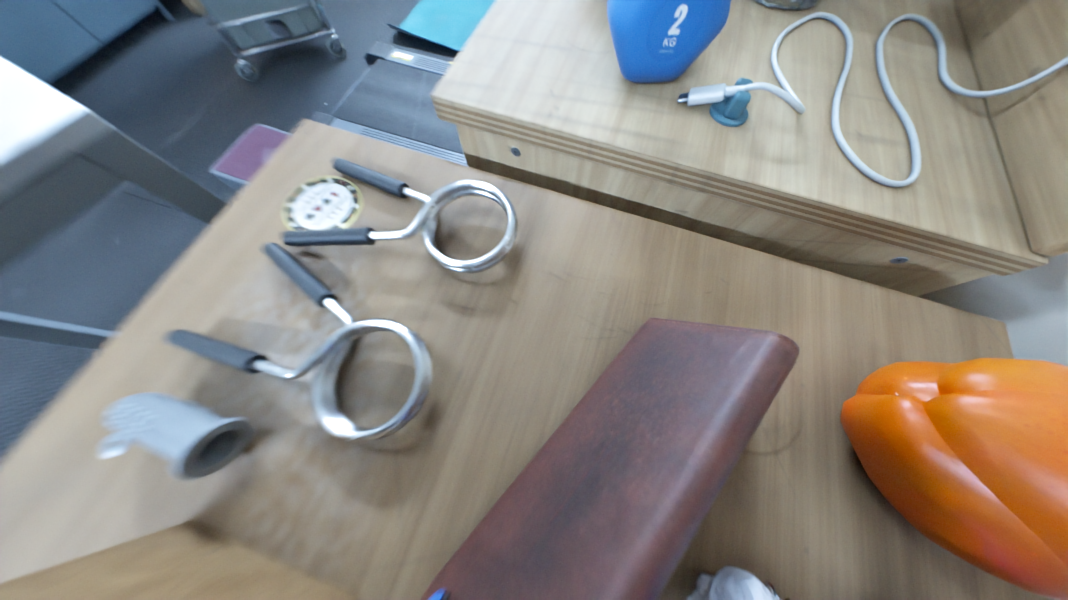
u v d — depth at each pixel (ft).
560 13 0.743
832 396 0.496
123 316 3.340
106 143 0.759
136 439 0.381
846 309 0.554
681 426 0.309
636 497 0.283
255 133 3.491
